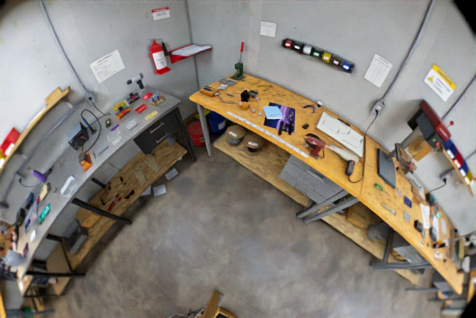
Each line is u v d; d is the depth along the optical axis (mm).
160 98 1044
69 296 646
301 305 873
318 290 936
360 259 1024
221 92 1096
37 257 593
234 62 1283
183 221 1401
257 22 816
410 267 444
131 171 1530
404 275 601
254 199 1527
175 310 880
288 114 936
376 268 866
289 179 1049
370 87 624
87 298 733
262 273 1106
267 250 1229
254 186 1610
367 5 260
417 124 405
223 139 1760
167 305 902
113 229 1295
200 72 1701
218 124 1887
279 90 1126
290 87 1115
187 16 1058
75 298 667
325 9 458
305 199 1321
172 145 1725
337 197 787
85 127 960
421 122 350
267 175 1482
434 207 422
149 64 1169
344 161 718
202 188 1607
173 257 1191
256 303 938
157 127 1020
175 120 1176
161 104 1042
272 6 642
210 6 868
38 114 450
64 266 791
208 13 944
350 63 622
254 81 1211
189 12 1016
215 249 1250
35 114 456
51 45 310
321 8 469
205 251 1238
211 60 1435
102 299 790
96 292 820
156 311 847
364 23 363
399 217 479
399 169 634
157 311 849
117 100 1124
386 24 262
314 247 1199
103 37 632
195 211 1462
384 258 852
